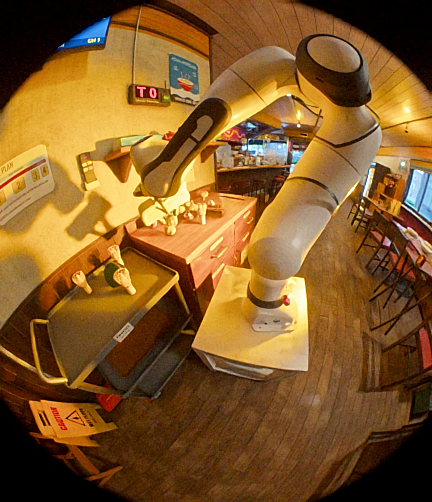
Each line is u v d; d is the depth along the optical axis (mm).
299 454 270
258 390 723
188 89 599
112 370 451
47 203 296
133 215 716
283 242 206
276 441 400
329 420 418
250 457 324
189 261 553
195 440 439
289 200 213
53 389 249
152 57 272
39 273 312
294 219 208
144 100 419
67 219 401
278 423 508
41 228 297
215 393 723
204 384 775
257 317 427
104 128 376
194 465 271
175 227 731
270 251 213
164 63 351
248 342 425
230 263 972
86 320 365
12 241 176
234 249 961
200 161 1032
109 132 407
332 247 1947
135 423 467
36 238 283
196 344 424
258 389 729
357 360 711
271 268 221
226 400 682
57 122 177
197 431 496
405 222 1612
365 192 3259
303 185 195
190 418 570
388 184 2121
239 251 988
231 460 314
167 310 754
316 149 163
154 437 412
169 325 678
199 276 659
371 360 656
